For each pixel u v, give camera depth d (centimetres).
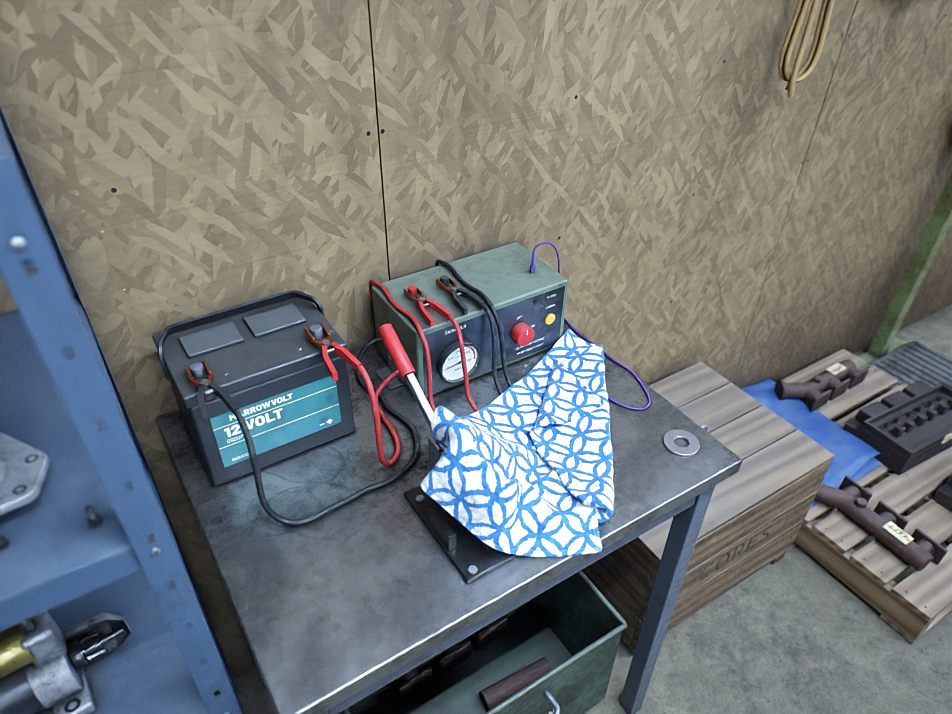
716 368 222.4
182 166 100.4
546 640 170.3
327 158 111.7
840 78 175.0
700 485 110.2
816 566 201.1
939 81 201.3
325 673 85.1
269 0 95.1
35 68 85.4
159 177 99.5
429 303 118.5
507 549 97.6
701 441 117.3
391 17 105.3
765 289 212.0
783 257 207.5
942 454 219.9
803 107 173.2
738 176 173.9
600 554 109.5
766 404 233.7
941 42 190.9
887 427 217.8
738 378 234.8
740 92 157.4
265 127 103.8
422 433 117.5
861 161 202.0
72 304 52.3
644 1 129.3
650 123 147.1
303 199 113.2
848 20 164.5
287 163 108.5
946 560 189.1
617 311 176.8
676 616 178.4
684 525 123.8
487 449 99.0
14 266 48.9
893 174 216.4
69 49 86.1
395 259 129.8
